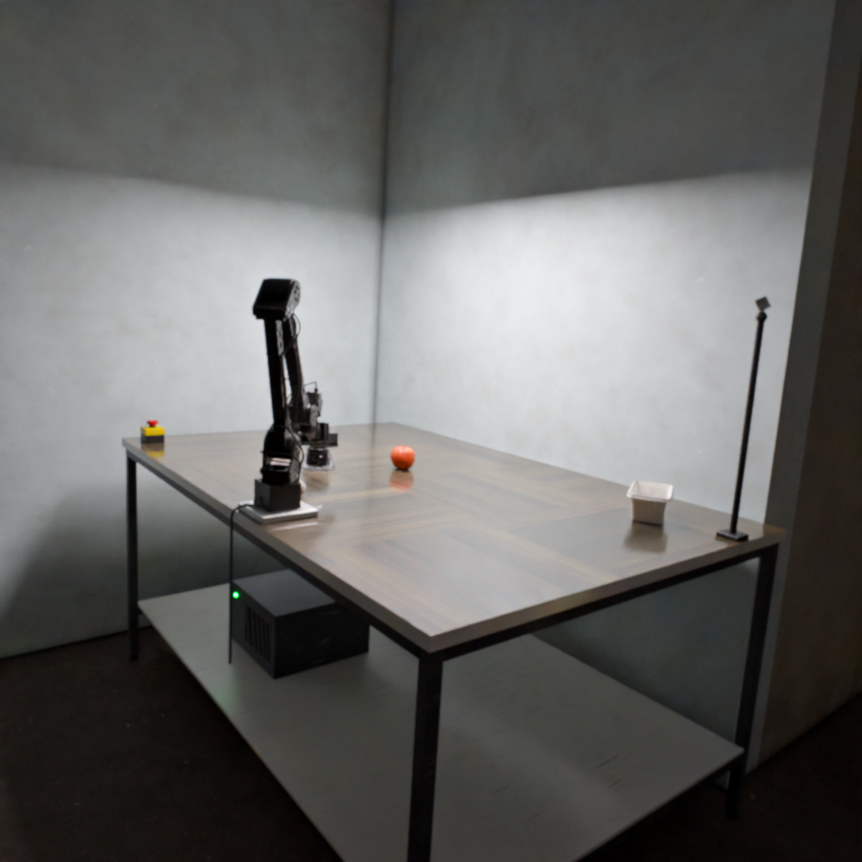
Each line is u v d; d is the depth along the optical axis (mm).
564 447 2637
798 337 2004
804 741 2495
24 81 2465
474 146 2926
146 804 1994
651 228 2295
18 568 2709
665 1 2208
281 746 1917
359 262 3428
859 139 2041
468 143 2953
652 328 2313
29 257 2563
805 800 2177
